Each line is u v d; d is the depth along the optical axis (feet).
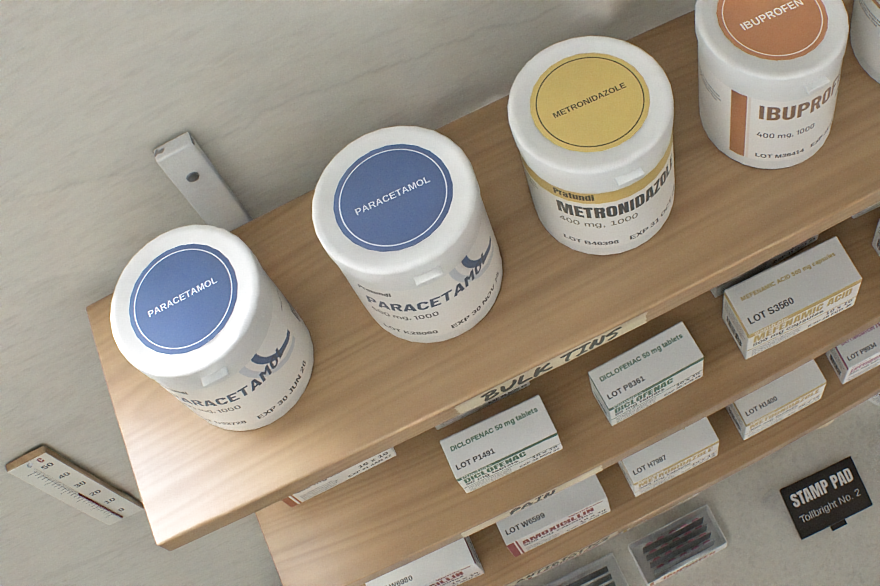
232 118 2.200
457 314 2.123
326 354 2.256
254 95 2.170
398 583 3.548
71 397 2.828
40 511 3.312
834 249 2.830
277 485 2.161
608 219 2.073
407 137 2.019
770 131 2.082
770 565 4.657
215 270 1.985
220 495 2.176
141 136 2.127
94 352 2.698
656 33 2.418
